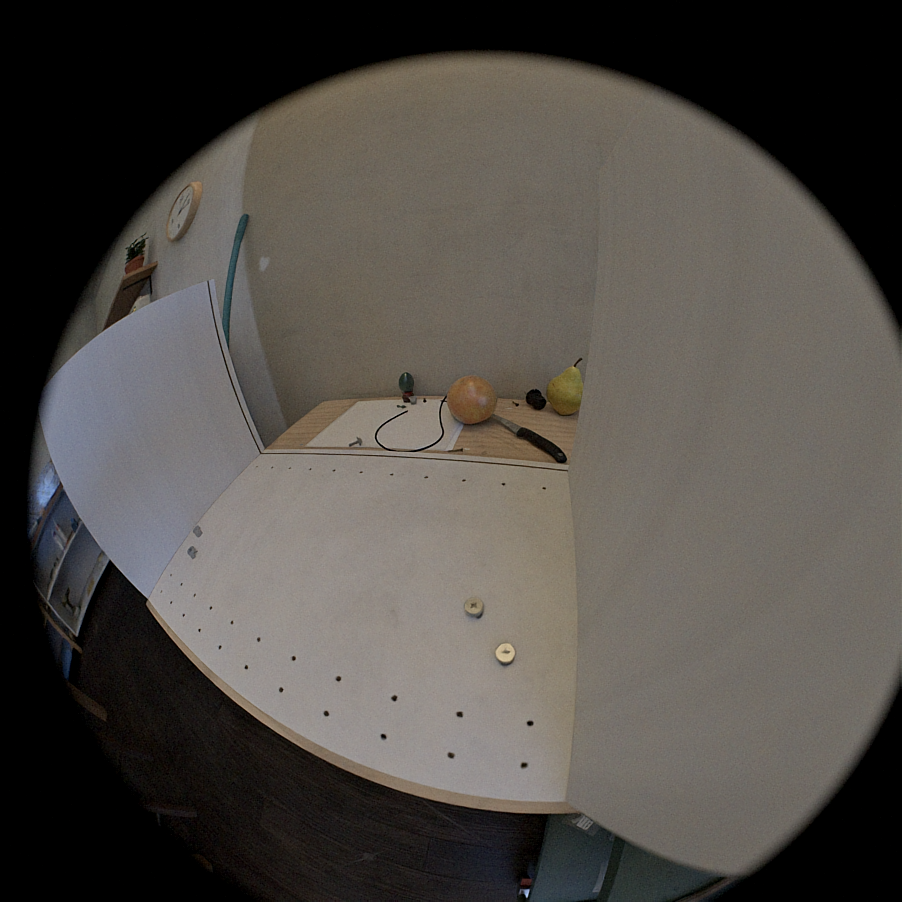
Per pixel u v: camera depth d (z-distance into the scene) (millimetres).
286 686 162
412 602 229
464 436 463
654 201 58
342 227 338
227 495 344
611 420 177
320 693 163
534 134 163
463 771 130
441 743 145
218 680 159
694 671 57
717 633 53
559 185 253
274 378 623
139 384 140
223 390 311
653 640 88
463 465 371
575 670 182
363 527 293
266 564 251
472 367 561
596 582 180
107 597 563
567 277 393
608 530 169
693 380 74
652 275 88
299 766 441
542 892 149
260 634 192
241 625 194
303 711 150
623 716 91
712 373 62
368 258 398
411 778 124
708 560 65
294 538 280
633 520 130
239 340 529
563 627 209
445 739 148
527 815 398
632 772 64
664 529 96
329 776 442
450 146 202
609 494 175
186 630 173
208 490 317
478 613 211
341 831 311
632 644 105
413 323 504
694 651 61
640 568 114
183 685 488
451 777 127
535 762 134
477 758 138
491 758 137
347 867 210
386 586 240
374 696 168
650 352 108
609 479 177
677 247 59
